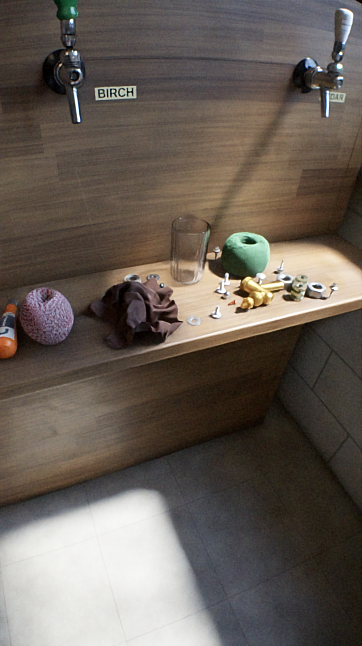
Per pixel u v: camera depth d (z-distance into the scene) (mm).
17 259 576
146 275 649
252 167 612
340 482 1191
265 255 624
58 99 439
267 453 1277
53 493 1153
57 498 1141
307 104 560
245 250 613
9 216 524
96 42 406
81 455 1060
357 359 999
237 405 1199
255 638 866
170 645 856
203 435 1261
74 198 542
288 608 919
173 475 1210
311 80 503
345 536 1061
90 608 915
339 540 1053
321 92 500
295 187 674
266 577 980
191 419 1151
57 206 541
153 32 418
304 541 1054
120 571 989
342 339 1038
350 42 498
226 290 619
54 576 971
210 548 1041
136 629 882
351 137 634
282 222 724
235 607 924
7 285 602
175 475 1210
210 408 1146
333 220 770
